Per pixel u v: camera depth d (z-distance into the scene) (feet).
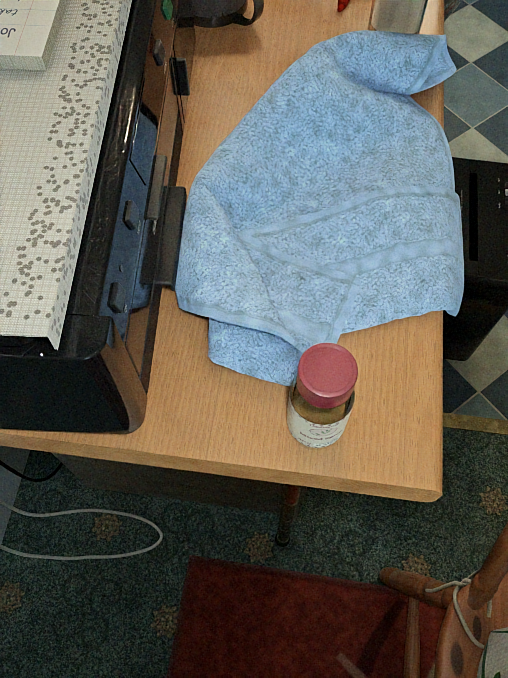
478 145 5.994
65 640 4.079
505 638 2.669
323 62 1.873
